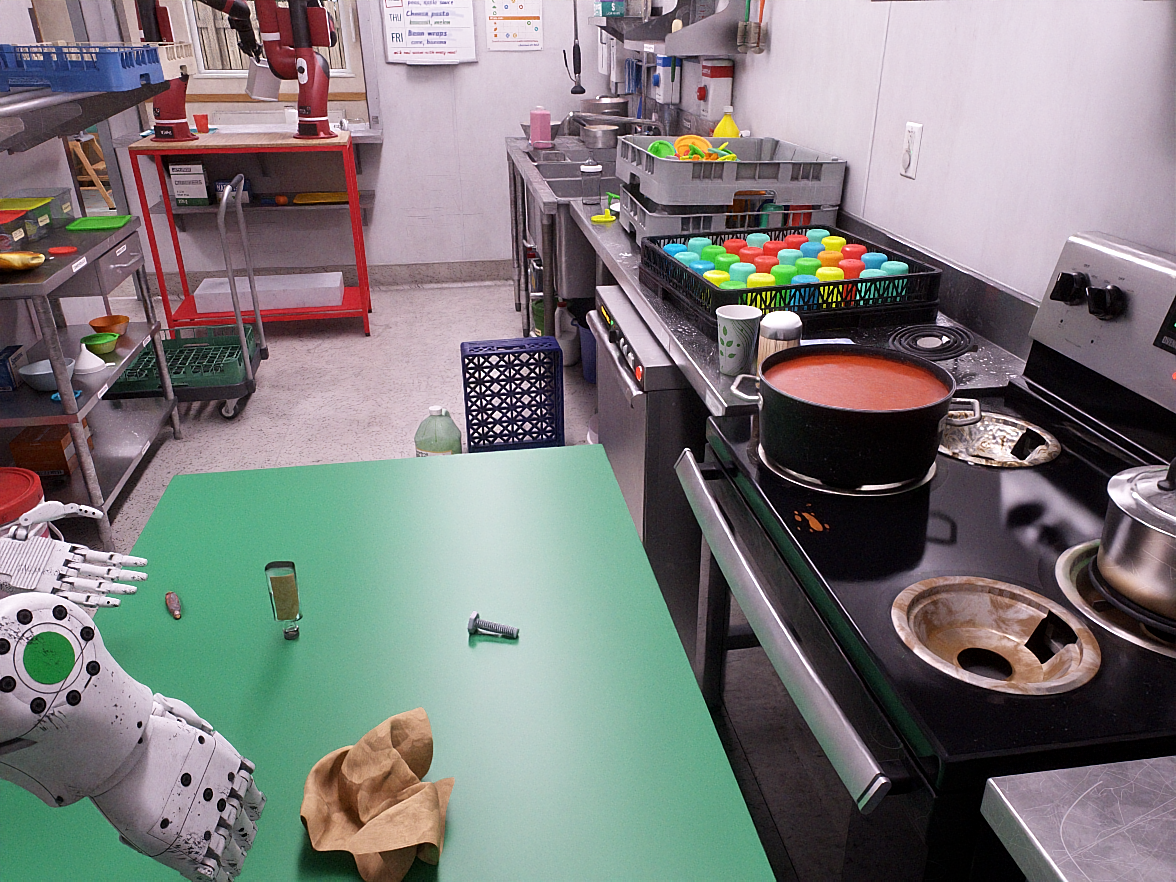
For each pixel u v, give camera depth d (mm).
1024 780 770
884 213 2170
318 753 1078
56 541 1187
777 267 1885
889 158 2128
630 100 4900
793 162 2276
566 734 1102
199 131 4827
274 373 4196
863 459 1186
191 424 3678
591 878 920
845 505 1196
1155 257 1279
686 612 2115
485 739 1096
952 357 1589
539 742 1090
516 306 5036
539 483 1691
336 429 3624
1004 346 1705
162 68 3174
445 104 5091
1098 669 895
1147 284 1271
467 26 4932
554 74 5114
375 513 1594
